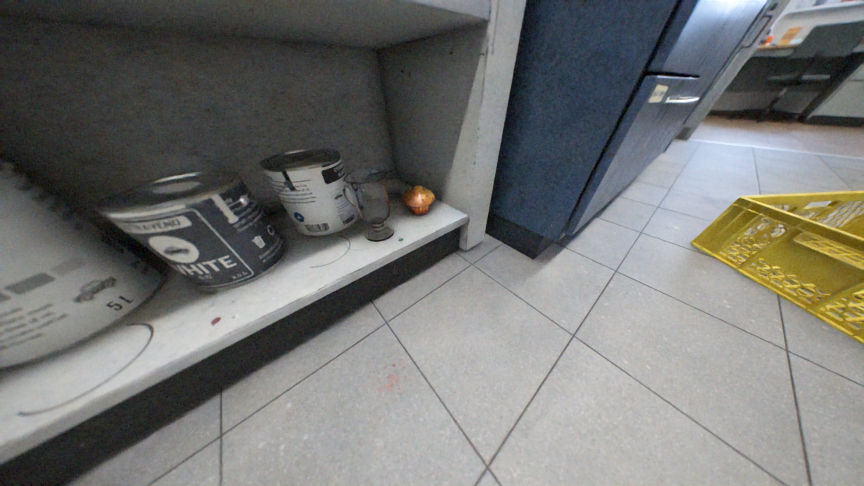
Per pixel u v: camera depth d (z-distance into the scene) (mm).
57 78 298
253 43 396
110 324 291
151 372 247
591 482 270
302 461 289
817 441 298
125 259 313
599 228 742
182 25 303
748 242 657
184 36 346
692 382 359
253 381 368
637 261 603
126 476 279
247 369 360
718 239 608
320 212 425
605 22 304
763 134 2001
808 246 459
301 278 364
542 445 298
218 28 321
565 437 305
